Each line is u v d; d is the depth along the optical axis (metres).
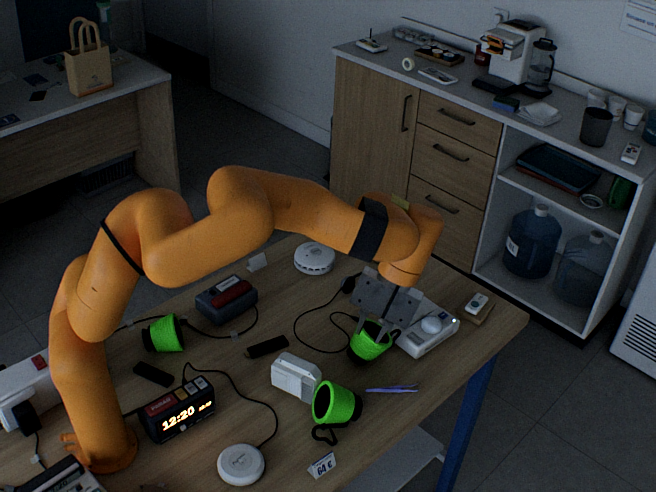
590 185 2.505
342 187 3.264
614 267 2.338
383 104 2.822
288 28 3.778
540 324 2.750
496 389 2.445
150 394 1.312
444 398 1.367
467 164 2.619
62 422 1.234
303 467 1.189
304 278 1.642
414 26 3.072
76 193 3.437
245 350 1.430
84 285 0.931
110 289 0.923
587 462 2.165
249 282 1.619
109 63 2.726
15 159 2.894
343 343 1.462
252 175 0.919
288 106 4.086
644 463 2.153
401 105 2.748
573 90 2.600
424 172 2.813
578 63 2.558
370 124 2.933
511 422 2.314
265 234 0.877
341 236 0.958
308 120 3.999
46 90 2.762
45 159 3.019
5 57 3.989
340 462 1.202
